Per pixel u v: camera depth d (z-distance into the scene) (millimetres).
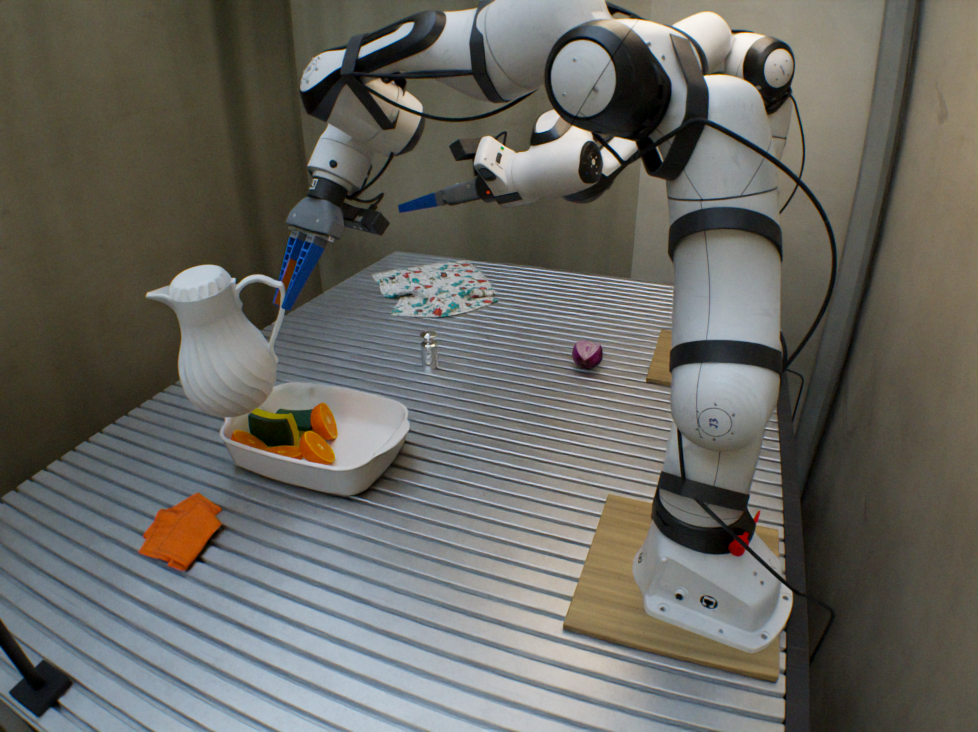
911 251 1313
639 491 978
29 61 1252
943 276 1077
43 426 1507
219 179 1959
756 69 936
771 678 651
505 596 788
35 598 744
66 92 1372
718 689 651
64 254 1482
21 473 1457
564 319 1605
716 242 538
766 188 518
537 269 1972
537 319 1616
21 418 1438
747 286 543
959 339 955
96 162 1512
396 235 2355
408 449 1087
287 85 2158
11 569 786
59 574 788
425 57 634
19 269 1365
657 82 490
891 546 1109
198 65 1757
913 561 974
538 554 856
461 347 1457
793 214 1749
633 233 1987
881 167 1495
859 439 1532
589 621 735
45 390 1498
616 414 1188
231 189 2021
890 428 1280
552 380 1312
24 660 585
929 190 1214
